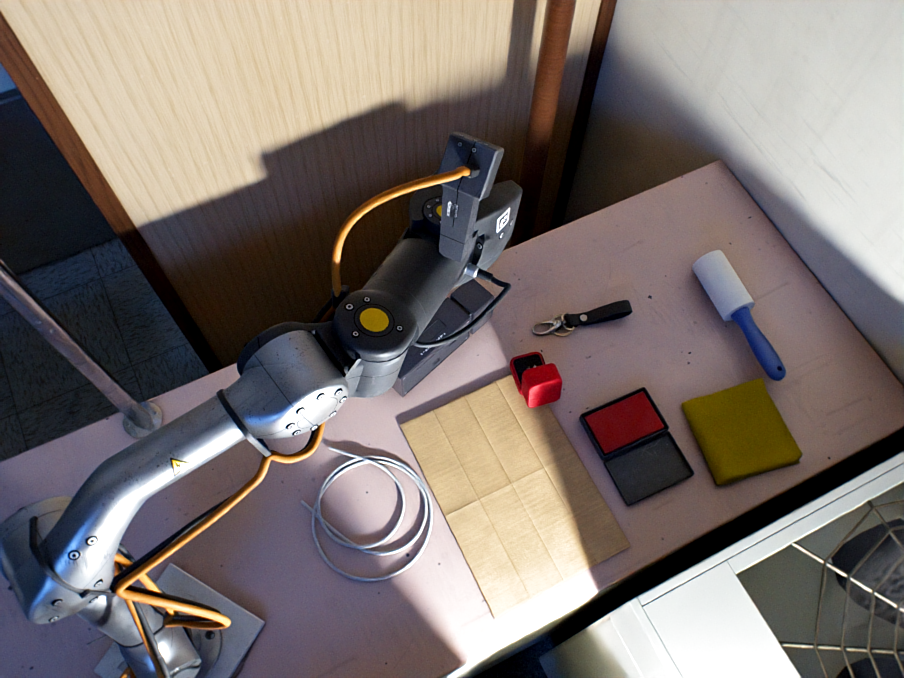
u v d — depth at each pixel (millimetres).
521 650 1773
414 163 1594
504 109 1581
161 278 1519
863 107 1041
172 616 812
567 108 1680
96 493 547
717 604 901
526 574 1044
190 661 871
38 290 2198
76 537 547
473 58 1414
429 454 1113
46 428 2023
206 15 1091
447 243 686
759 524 1783
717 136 1350
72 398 2060
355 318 623
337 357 618
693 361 1189
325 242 1682
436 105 1475
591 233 1287
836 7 1016
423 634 1013
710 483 1107
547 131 1350
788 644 886
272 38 1175
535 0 1363
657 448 1125
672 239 1284
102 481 550
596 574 1050
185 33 1100
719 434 1123
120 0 1016
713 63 1282
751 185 1319
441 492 1090
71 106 1114
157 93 1162
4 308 2171
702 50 1294
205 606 695
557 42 1170
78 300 2186
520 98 1575
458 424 1134
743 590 908
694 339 1205
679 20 1317
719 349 1199
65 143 1154
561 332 1207
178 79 1159
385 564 1050
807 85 1116
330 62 1266
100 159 1216
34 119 1817
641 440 1116
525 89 1559
